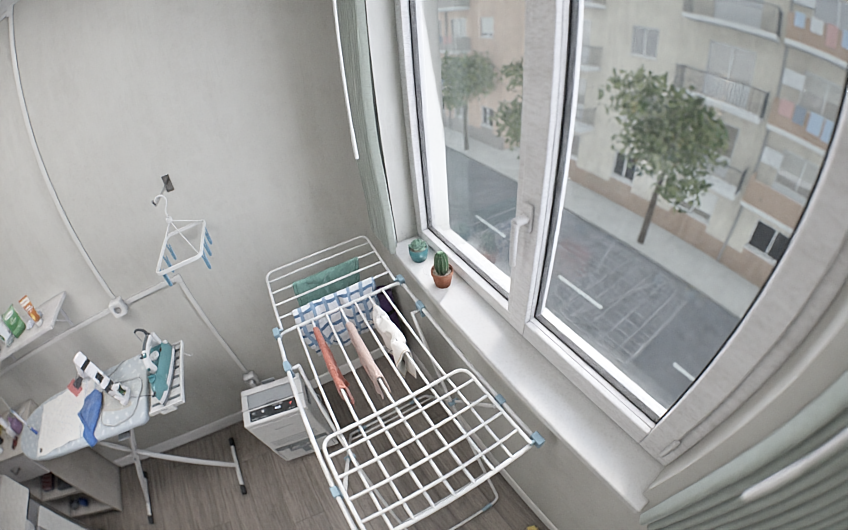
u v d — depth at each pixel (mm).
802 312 312
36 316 570
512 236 747
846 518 127
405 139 1210
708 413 480
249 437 1605
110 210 825
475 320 1086
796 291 303
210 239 1084
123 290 973
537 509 1282
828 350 224
